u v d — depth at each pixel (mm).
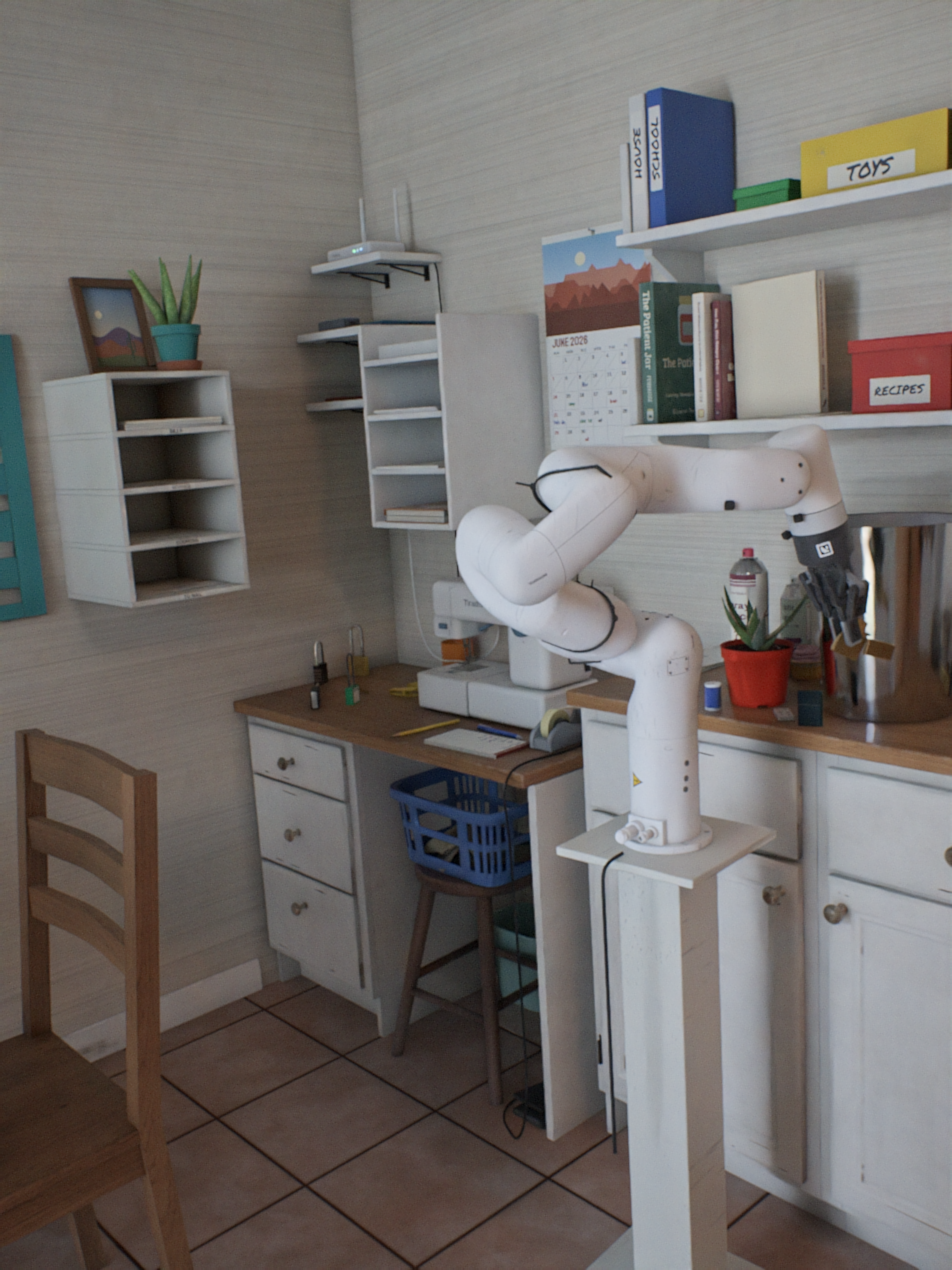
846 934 1794
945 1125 1732
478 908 2455
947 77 1901
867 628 1772
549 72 2498
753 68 2150
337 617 3067
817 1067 1898
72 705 2600
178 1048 2735
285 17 2807
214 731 2849
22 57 2405
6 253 2418
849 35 2008
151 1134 1646
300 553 2971
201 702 2818
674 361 2201
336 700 2814
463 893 2439
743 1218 2051
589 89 2429
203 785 2842
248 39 2746
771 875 1879
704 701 1990
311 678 3028
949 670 1795
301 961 2905
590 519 1338
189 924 2850
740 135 2192
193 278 2495
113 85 2539
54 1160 1575
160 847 2778
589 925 2313
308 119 2874
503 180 2645
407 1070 2583
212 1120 2444
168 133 2633
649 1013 1650
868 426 1842
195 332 2413
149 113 2599
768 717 1866
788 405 2059
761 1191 2118
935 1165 1755
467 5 2638
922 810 1667
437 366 2797
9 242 2420
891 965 1754
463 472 2525
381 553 3146
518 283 2664
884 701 1786
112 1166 1618
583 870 2286
